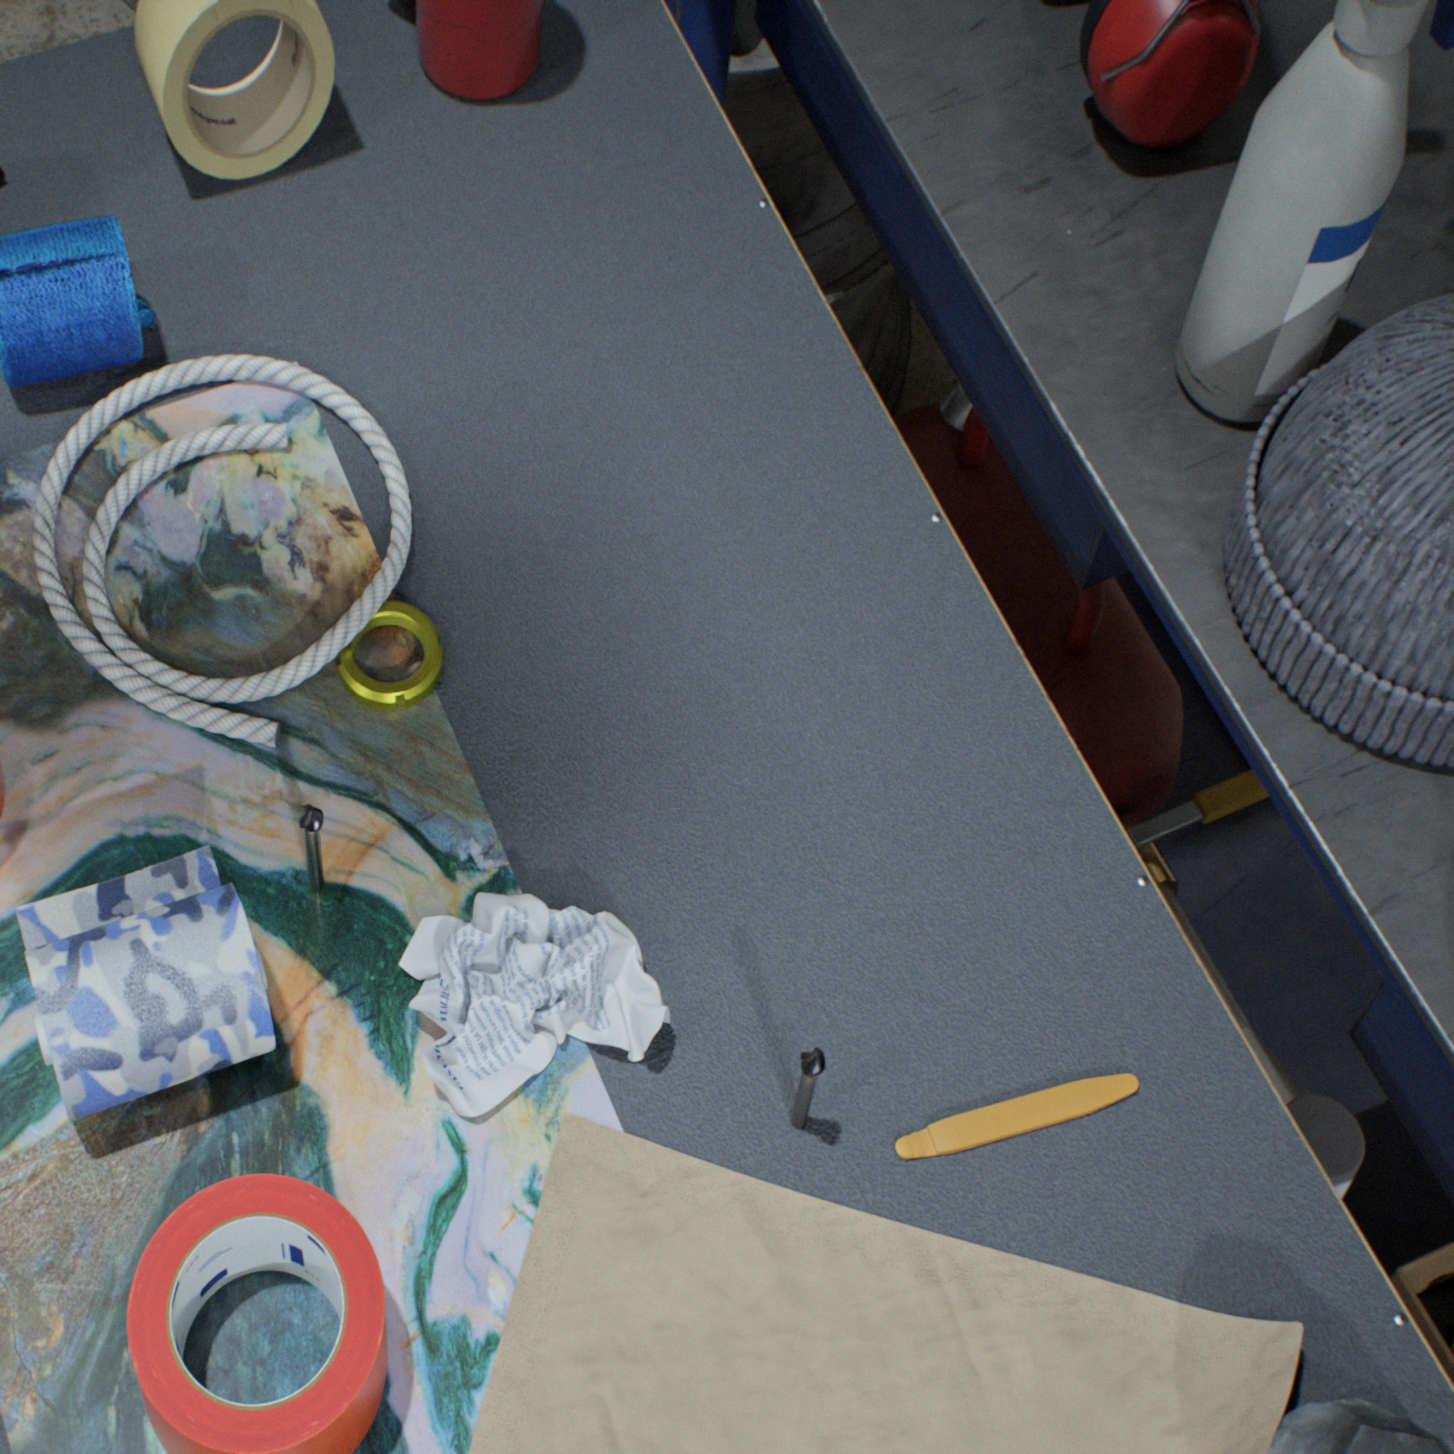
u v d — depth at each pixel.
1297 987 1.877
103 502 1.191
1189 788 1.964
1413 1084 1.174
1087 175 1.222
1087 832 1.128
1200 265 1.194
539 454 1.229
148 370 1.246
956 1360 0.999
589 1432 0.978
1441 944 1.013
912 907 1.106
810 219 2.027
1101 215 1.209
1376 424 1.013
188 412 1.232
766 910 1.103
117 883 1.096
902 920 1.102
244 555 1.190
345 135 1.330
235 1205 0.969
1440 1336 1.644
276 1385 0.985
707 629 1.179
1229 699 1.072
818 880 1.111
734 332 1.272
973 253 1.195
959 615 1.187
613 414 1.243
